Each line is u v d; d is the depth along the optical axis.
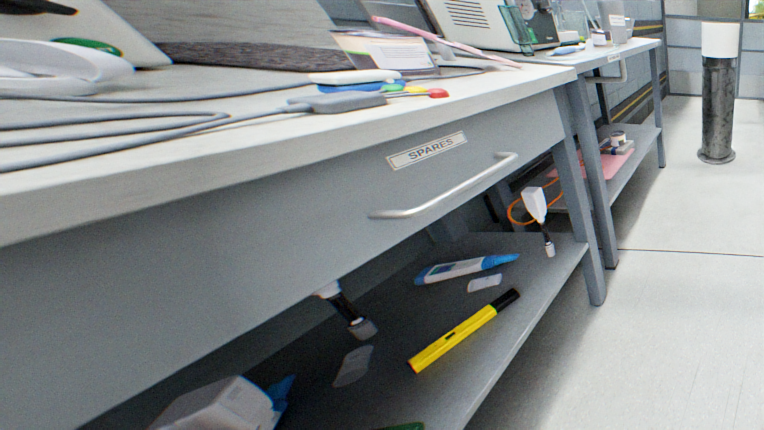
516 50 0.777
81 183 0.232
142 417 0.578
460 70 0.561
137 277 0.258
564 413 0.766
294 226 0.308
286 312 0.665
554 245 0.839
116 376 0.261
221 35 0.563
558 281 0.734
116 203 0.240
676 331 0.927
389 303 0.703
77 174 0.233
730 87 1.749
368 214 0.350
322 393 0.575
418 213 0.356
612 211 1.445
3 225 0.221
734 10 6.025
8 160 0.246
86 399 0.256
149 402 0.579
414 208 0.356
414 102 0.384
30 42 0.339
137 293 0.259
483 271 0.765
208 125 0.287
